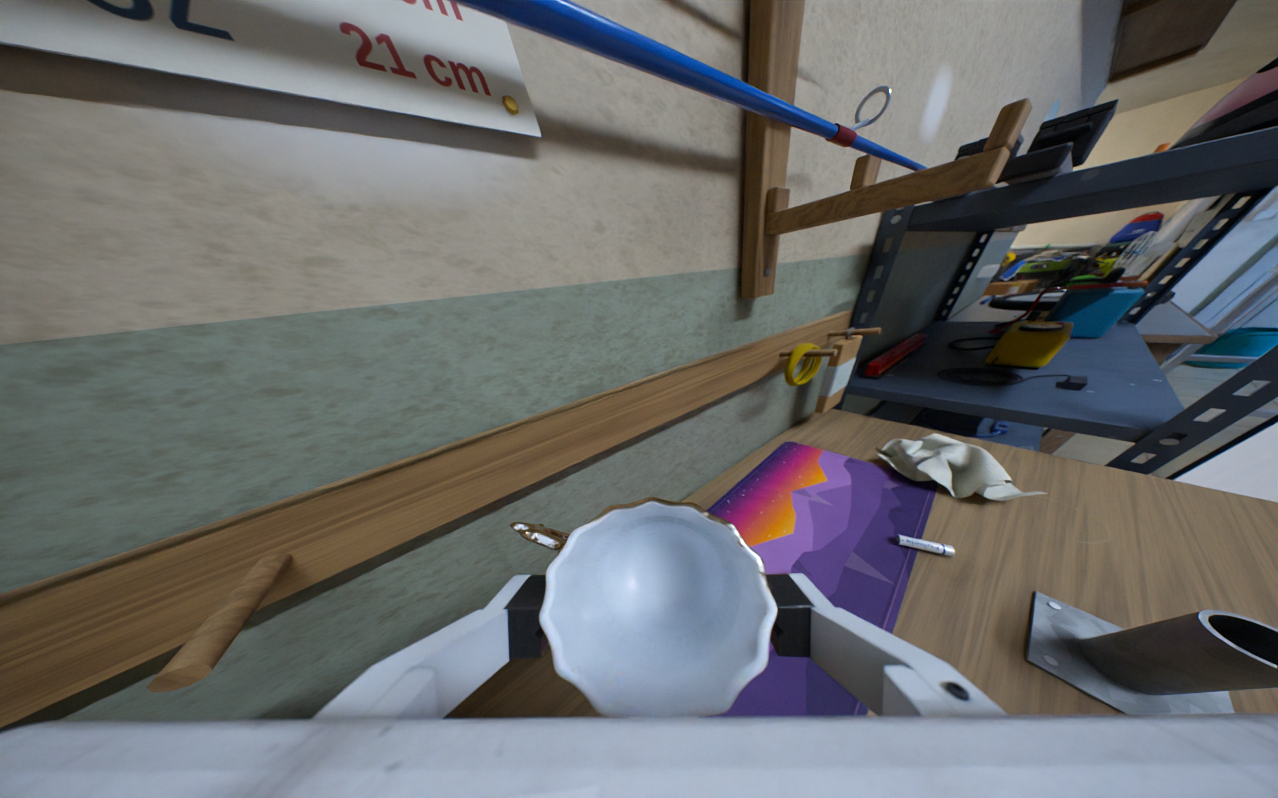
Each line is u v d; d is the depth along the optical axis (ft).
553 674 0.841
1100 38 2.636
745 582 0.256
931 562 1.012
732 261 0.945
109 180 0.306
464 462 0.613
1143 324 2.965
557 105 0.504
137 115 0.301
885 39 0.931
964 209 1.272
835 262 1.386
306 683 0.683
